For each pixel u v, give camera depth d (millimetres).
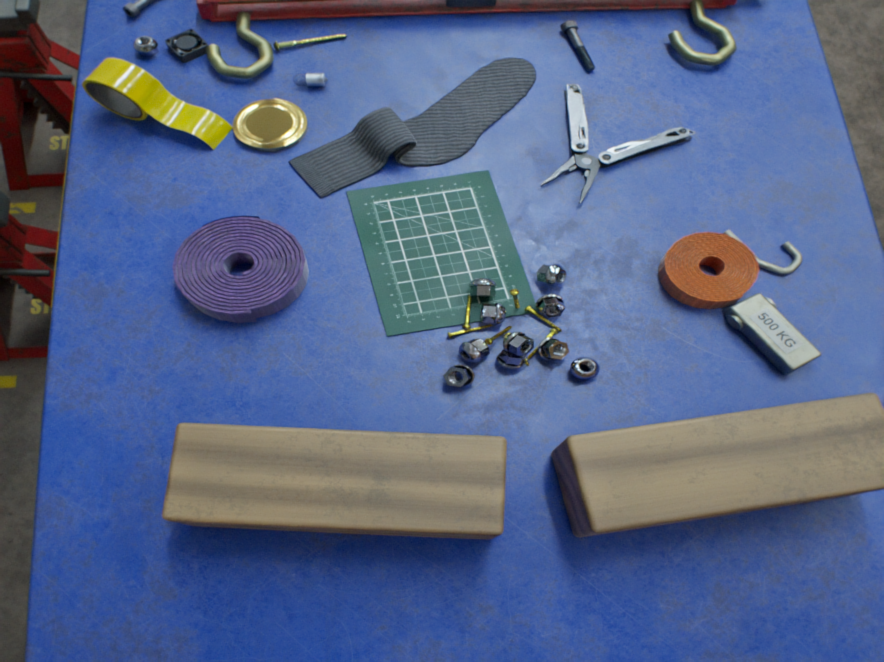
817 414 689
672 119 894
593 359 782
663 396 786
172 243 838
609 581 726
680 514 660
